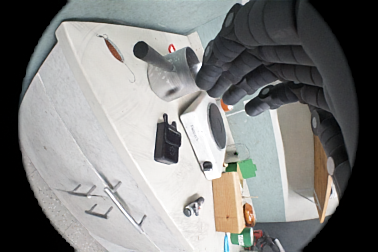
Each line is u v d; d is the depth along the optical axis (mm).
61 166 453
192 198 412
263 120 754
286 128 732
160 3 319
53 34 229
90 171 385
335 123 99
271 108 160
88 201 507
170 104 417
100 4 225
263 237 790
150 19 386
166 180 331
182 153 417
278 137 767
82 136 322
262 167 877
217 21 625
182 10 410
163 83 337
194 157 478
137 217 417
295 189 870
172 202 331
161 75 332
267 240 750
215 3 444
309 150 738
